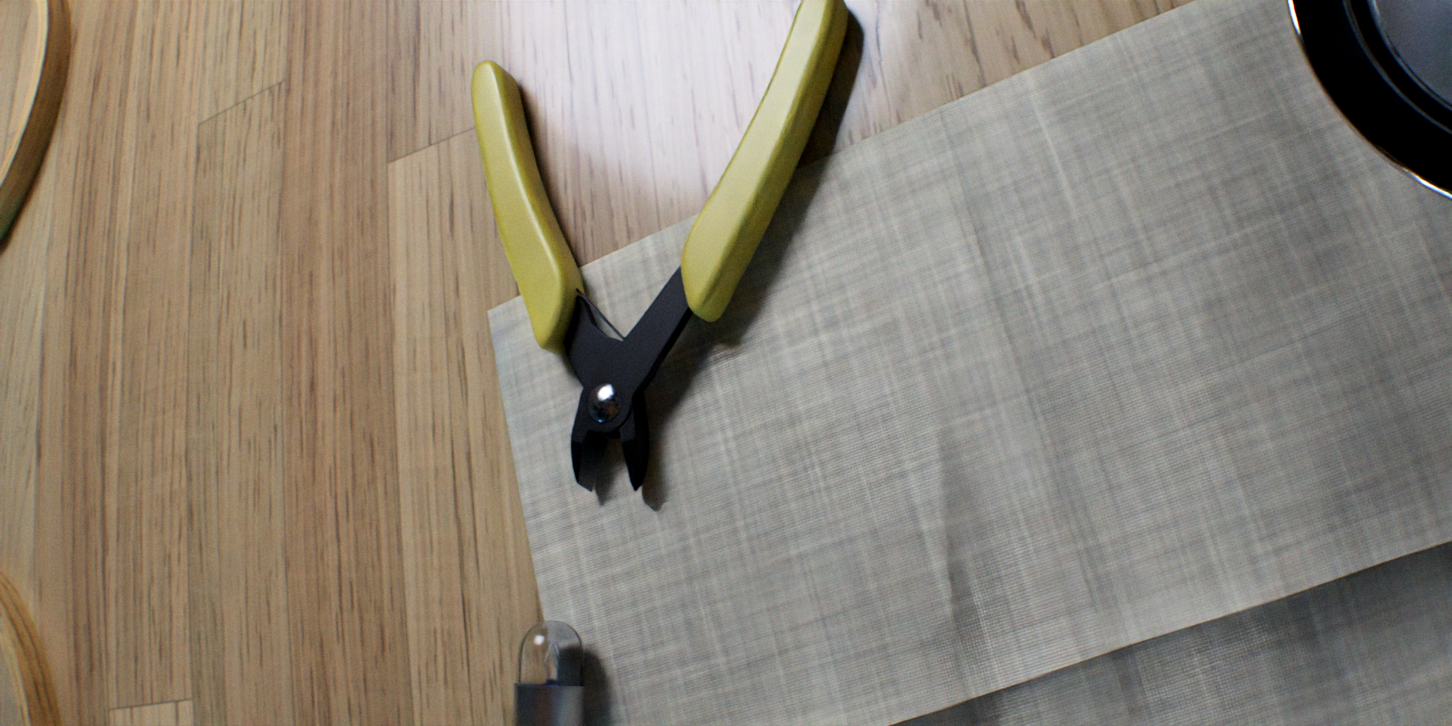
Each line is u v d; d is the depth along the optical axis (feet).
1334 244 0.703
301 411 1.040
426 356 0.990
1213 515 0.705
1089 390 0.754
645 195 0.929
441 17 1.069
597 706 0.855
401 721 0.927
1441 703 0.624
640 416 0.869
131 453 1.134
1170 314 0.741
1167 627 0.703
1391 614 0.647
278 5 1.180
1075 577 0.733
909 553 0.782
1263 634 0.678
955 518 0.774
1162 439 0.728
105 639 1.101
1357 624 0.655
